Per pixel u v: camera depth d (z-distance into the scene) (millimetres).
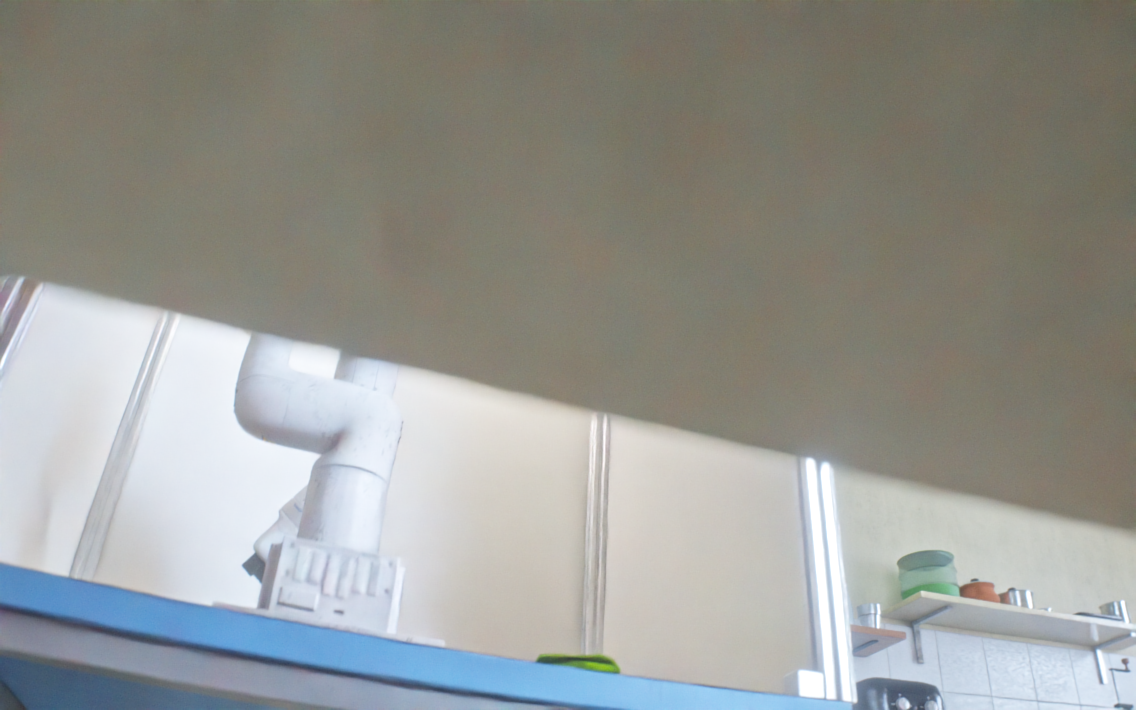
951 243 125
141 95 109
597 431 1725
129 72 106
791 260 130
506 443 1677
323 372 1619
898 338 145
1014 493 189
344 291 141
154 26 100
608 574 1559
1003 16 94
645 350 151
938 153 112
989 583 2717
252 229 130
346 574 769
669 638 1265
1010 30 95
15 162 119
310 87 108
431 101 109
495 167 118
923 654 2683
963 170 114
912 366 151
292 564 758
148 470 1410
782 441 174
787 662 966
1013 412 162
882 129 109
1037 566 3056
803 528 954
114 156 118
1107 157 110
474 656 740
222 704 848
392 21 100
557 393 163
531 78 106
